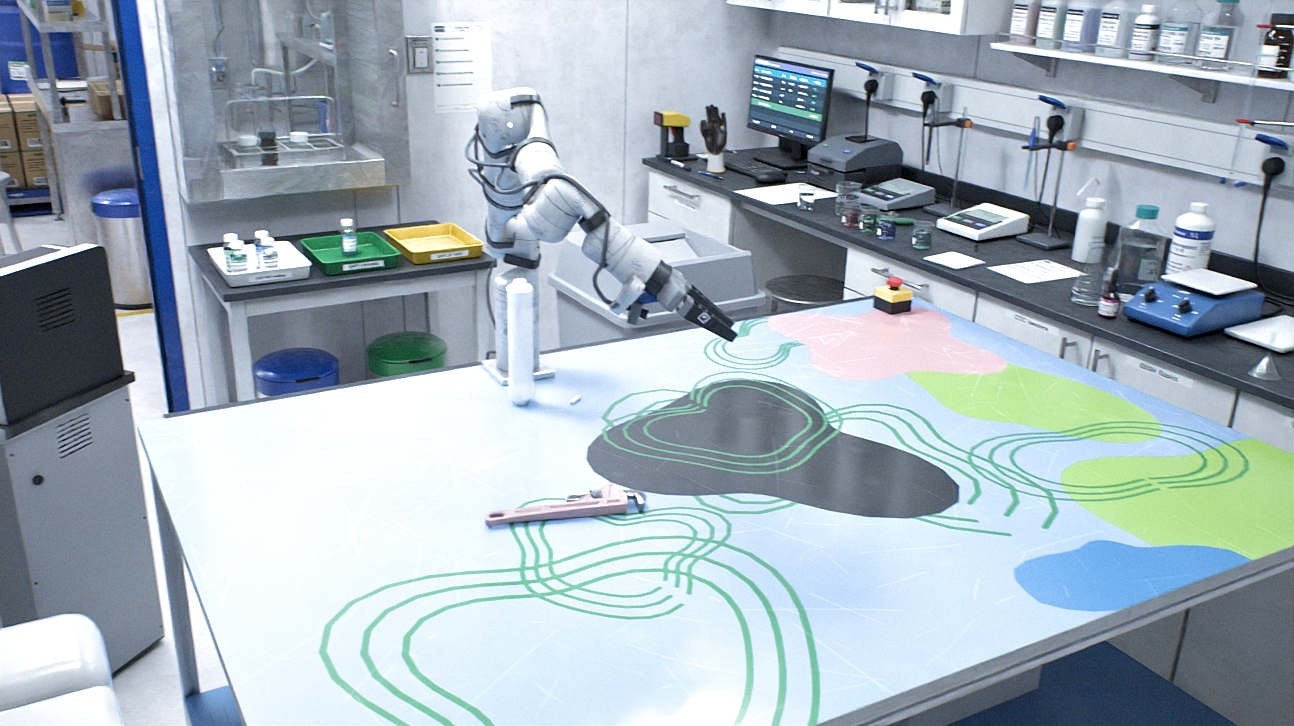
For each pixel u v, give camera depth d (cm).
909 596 168.8
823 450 214.4
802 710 143.9
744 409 231.4
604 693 146.1
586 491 196.8
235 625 157.9
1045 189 350.6
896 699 147.8
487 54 394.4
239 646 153.5
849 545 182.1
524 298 220.9
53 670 41.3
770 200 371.9
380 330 408.4
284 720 139.8
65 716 38.2
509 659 152.2
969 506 195.4
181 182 352.8
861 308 293.5
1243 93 291.7
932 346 268.5
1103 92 327.4
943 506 195.1
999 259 313.4
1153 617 174.2
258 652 152.3
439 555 176.2
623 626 159.9
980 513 193.1
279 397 231.8
